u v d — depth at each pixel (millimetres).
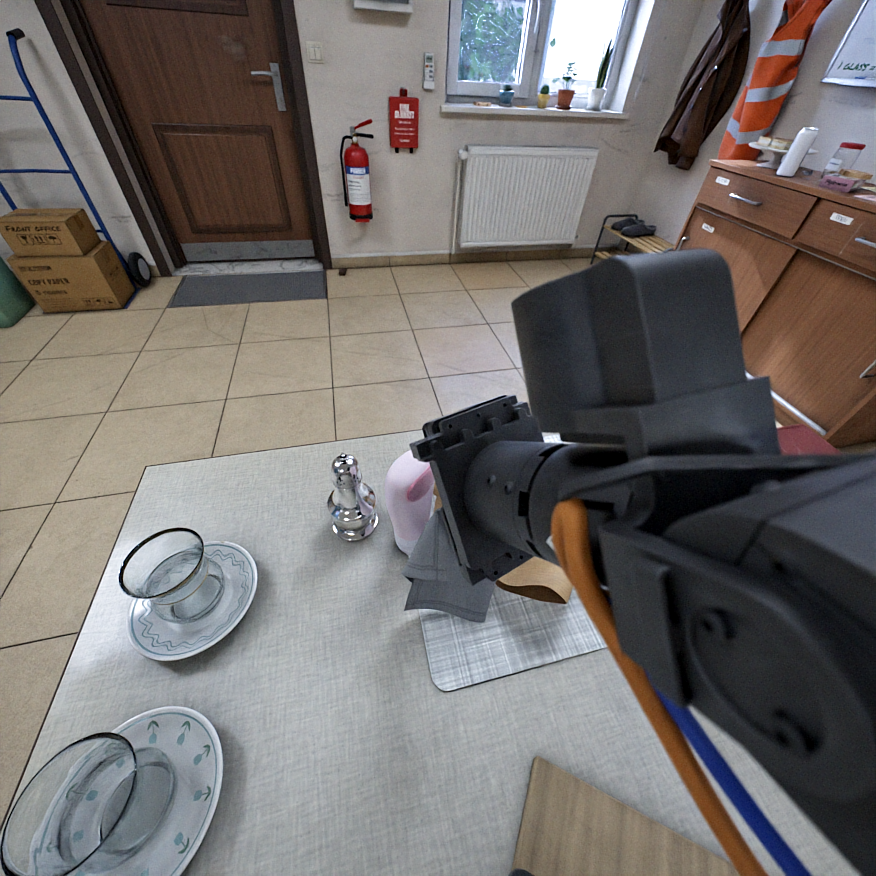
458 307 2428
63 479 1348
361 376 1861
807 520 67
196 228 2572
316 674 343
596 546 131
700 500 109
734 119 2053
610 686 347
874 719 55
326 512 463
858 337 1458
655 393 106
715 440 110
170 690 329
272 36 2061
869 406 1460
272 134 2331
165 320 2145
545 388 137
